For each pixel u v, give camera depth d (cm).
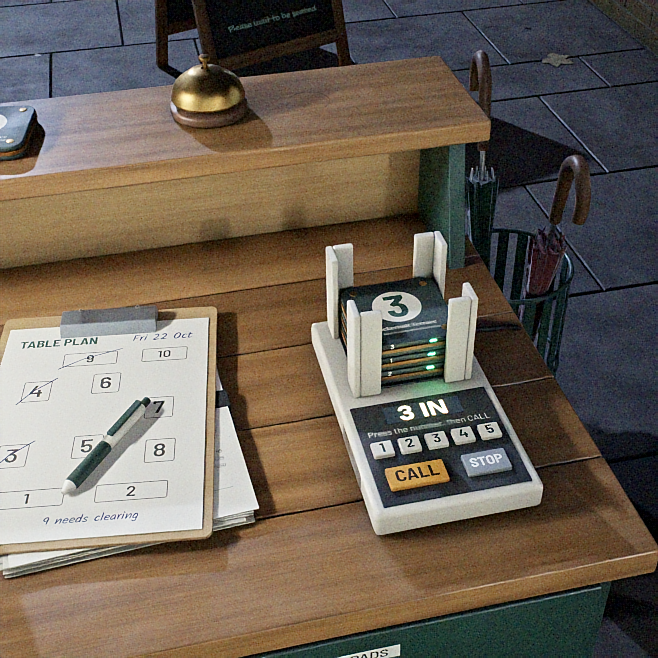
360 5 441.9
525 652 85.9
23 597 78.3
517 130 343.3
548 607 82.4
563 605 82.7
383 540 82.1
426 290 96.3
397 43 406.9
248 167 101.4
